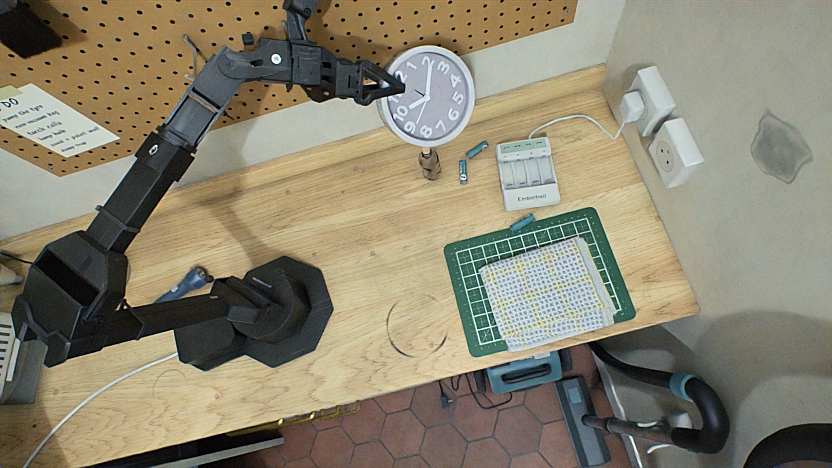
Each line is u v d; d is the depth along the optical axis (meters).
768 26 0.472
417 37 0.686
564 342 0.788
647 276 0.802
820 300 0.503
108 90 0.643
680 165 0.663
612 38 0.826
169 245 0.972
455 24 0.679
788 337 0.573
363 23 0.639
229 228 0.963
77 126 0.691
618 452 1.503
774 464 0.523
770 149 0.515
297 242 0.928
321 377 0.833
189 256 0.956
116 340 0.536
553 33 0.779
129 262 0.972
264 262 0.925
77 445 0.862
